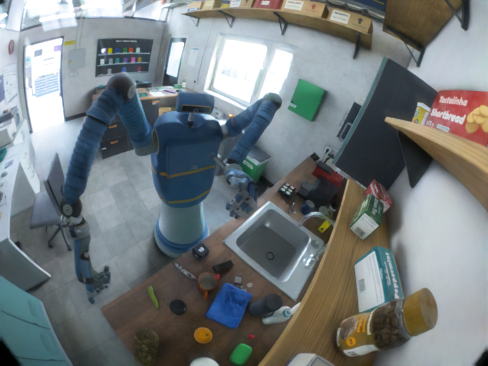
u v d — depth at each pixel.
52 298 0.501
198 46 2.753
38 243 0.745
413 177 0.408
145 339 0.311
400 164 0.572
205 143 0.991
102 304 0.798
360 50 1.365
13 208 0.624
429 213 0.269
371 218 0.356
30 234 0.720
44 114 2.292
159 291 0.545
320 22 1.274
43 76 2.740
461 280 0.073
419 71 0.688
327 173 1.279
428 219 0.262
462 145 0.067
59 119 2.404
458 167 0.103
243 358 0.386
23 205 0.789
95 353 0.398
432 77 0.454
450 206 0.193
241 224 0.990
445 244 0.161
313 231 1.102
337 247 0.344
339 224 0.412
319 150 2.161
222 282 0.677
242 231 0.948
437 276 0.137
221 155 2.485
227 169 0.737
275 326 0.550
